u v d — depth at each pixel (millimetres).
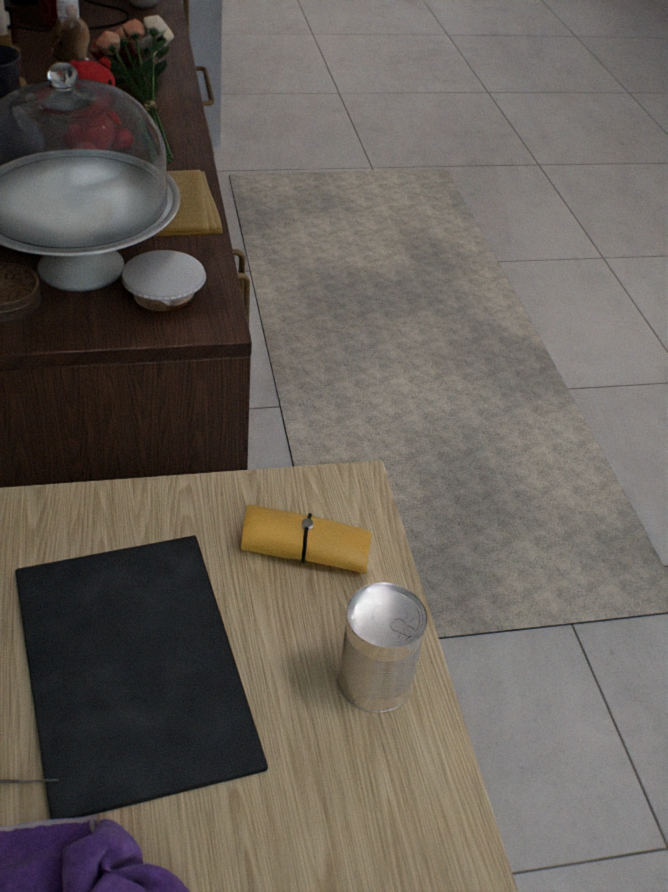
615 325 2858
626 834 1728
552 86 4088
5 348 1321
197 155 1750
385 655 936
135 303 1414
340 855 891
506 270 3030
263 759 946
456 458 2394
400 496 2288
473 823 922
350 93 3892
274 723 985
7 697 984
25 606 1057
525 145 3668
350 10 4569
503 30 4520
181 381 1391
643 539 2241
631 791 1789
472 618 2046
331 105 3800
